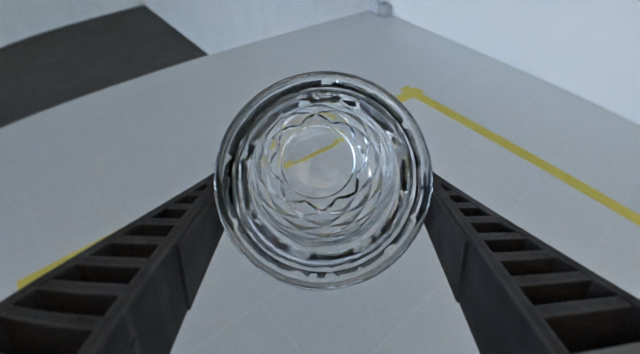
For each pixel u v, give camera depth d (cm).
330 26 87.6
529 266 8.5
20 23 255.6
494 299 7.8
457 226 10.1
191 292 9.0
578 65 68.7
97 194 42.6
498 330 7.5
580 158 55.7
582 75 68.9
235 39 216.0
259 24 189.0
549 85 73.3
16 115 187.6
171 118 55.5
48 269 34.1
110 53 249.8
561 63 71.0
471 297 9.1
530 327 6.3
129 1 314.0
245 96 61.7
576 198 48.9
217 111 57.8
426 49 81.7
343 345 32.2
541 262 8.5
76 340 5.5
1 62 233.0
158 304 7.3
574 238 43.5
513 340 6.9
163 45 263.5
